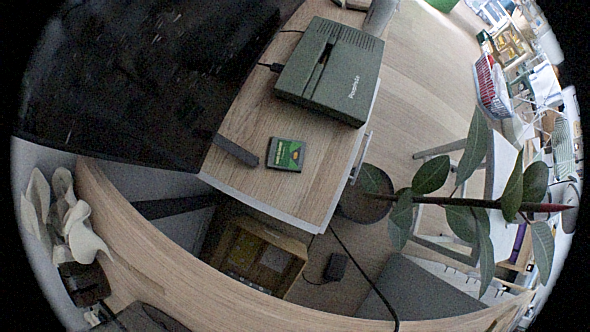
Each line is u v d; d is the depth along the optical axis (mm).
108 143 108
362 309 724
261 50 338
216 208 833
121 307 93
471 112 918
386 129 889
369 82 346
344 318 123
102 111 89
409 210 301
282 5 300
